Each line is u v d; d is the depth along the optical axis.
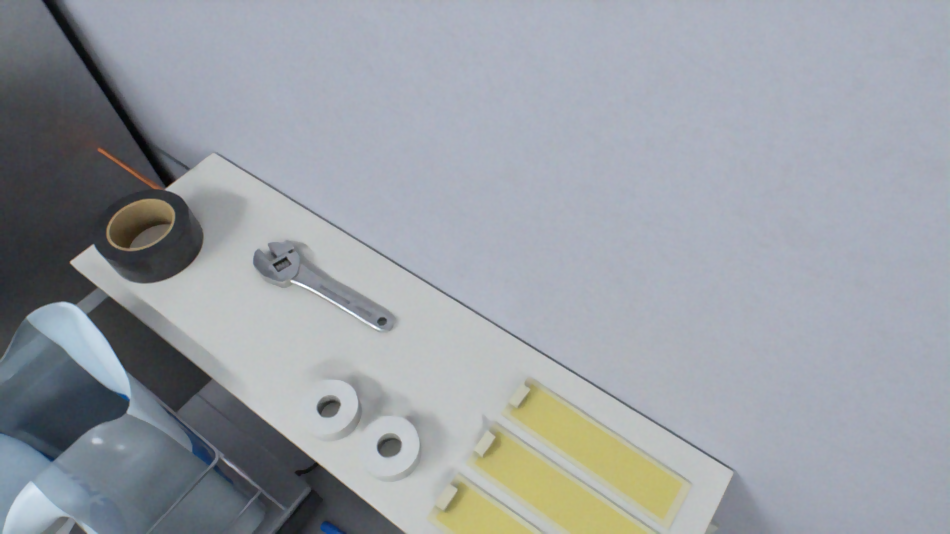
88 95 0.938
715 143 0.367
